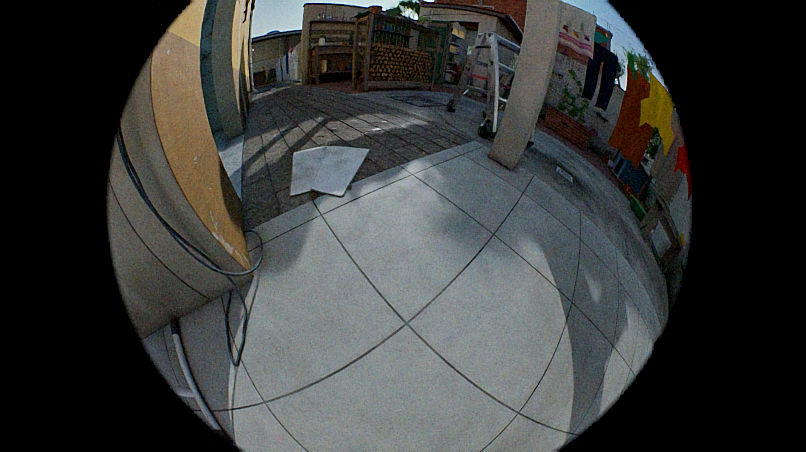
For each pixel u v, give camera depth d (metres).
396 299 0.309
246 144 0.736
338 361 0.210
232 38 0.371
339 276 0.329
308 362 0.196
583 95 1.119
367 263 0.359
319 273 0.326
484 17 2.195
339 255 0.364
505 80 1.130
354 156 0.663
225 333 0.173
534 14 0.258
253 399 0.096
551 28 0.253
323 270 0.333
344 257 0.362
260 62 5.926
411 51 1.863
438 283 0.340
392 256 0.378
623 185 1.491
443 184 0.590
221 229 0.220
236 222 0.320
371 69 1.748
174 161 0.095
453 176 0.635
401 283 0.334
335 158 0.643
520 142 0.647
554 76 3.087
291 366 0.181
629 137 0.742
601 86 0.810
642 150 0.590
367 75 1.743
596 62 0.660
